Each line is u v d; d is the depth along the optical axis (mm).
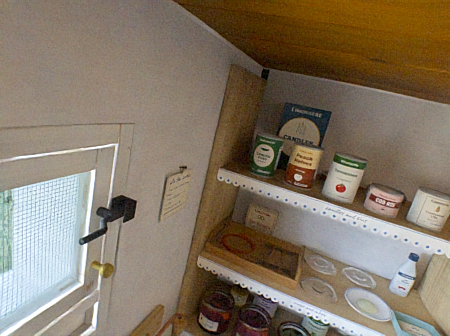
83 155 338
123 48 341
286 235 992
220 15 419
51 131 285
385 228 596
